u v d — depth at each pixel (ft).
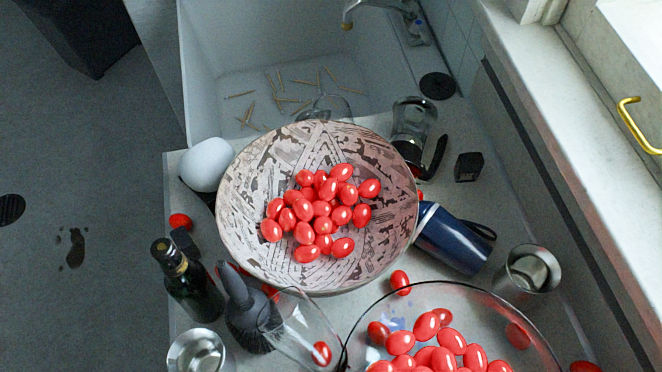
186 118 3.436
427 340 2.136
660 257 1.798
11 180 6.599
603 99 2.192
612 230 1.859
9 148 6.879
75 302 5.694
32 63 7.733
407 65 3.639
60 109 7.226
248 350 2.378
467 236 2.472
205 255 2.699
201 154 2.600
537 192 2.584
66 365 5.331
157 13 4.494
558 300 2.515
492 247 2.495
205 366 2.366
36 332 5.527
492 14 2.497
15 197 6.446
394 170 2.564
